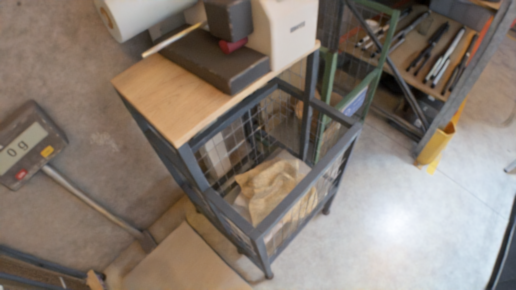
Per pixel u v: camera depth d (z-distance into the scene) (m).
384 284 1.057
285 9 0.425
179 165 0.650
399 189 1.319
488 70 1.984
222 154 1.195
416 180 1.345
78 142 0.689
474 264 1.060
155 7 0.414
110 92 0.690
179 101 0.494
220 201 0.591
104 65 0.623
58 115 0.588
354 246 1.165
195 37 0.548
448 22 1.642
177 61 0.540
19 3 0.356
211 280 1.035
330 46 1.346
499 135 1.520
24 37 0.406
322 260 1.137
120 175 0.911
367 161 1.424
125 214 1.048
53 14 0.431
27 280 0.586
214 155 1.149
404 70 1.270
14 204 0.584
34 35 0.423
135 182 0.999
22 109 0.452
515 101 1.740
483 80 1.884
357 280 1.077
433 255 1.109
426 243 1.146
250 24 0.442
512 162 1.266
